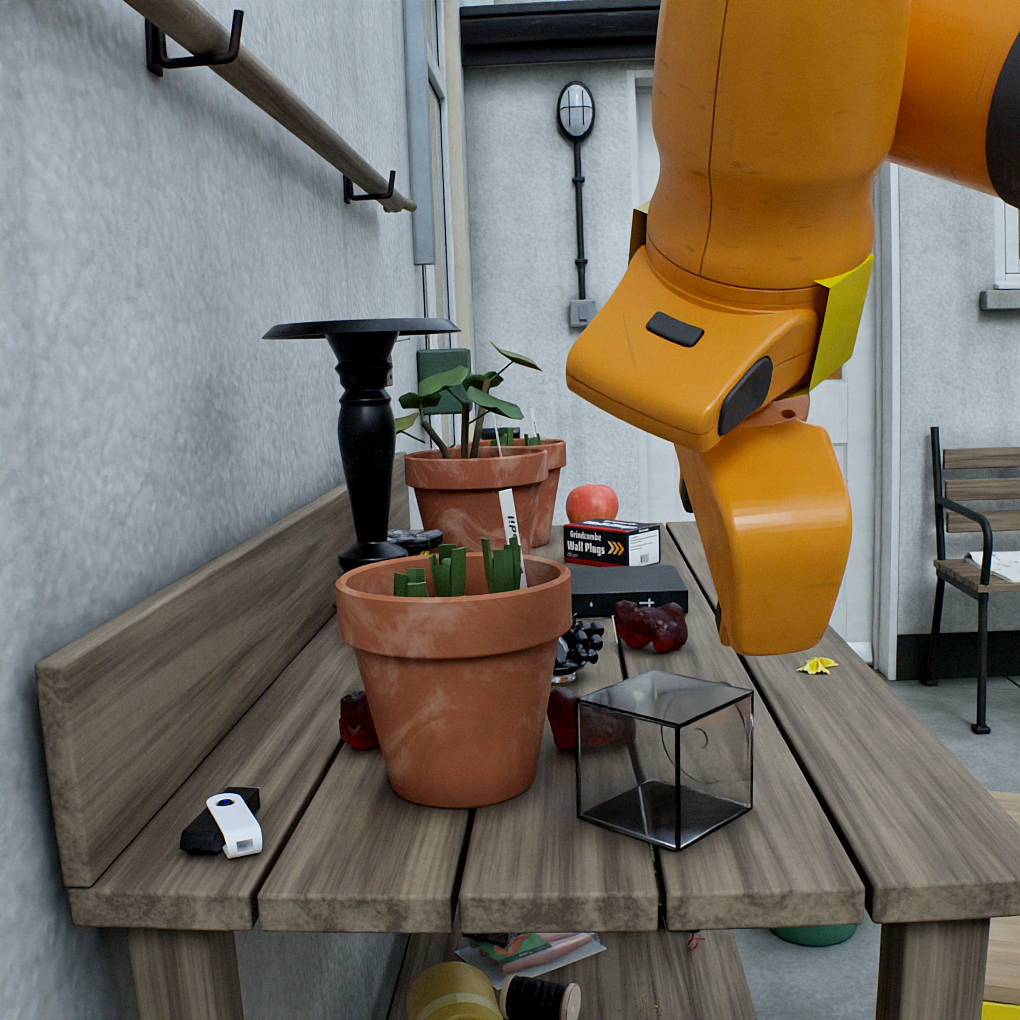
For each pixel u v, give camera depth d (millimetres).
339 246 1439
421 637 636
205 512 881
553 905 565
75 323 649
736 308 395
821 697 863
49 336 614
